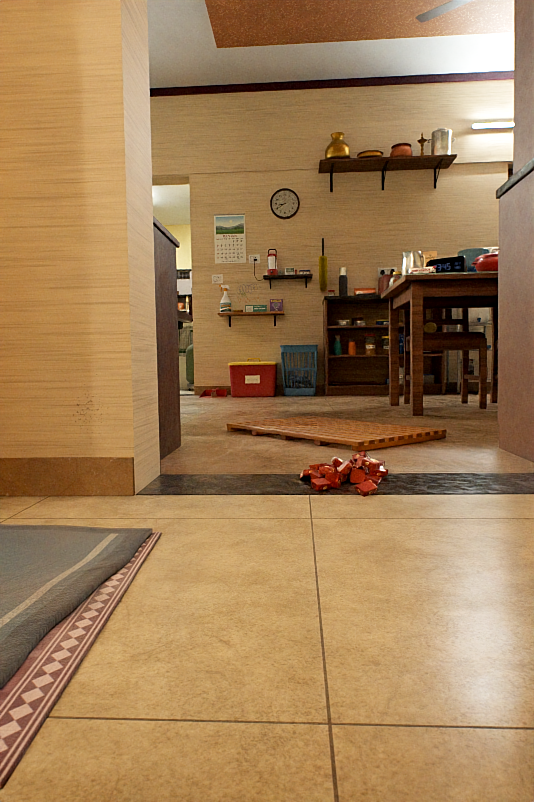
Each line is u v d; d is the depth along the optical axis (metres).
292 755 0.418
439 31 4.360
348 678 0.518
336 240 5.199
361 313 5.211
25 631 0.587
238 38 4.406
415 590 0.714
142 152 1.367
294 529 0.985
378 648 0.571
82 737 0.442
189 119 5.212
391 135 5.105
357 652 0.564
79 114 1.228
